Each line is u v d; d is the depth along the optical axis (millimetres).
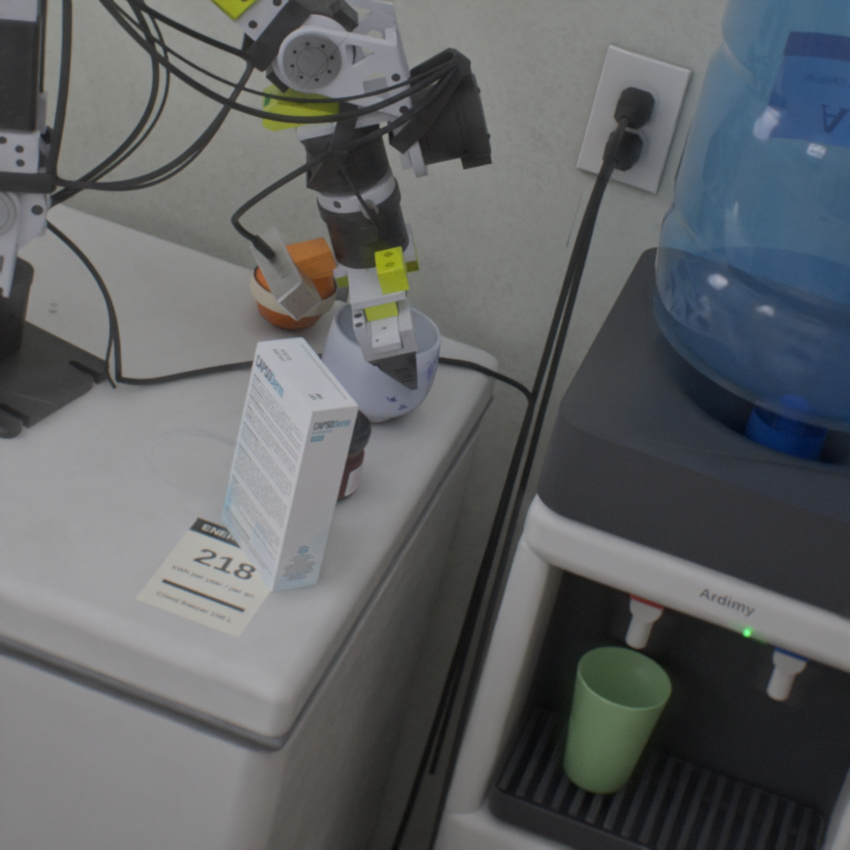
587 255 2026
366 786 2041
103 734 1611
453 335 2096
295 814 1714
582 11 1940
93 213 2159
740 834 1818
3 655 1613
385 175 1757
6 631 1596
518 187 2020
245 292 1984
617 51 1939
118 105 2107
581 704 1793
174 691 1572
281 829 1675
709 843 1844
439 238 2062
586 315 2048
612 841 1792
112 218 2155
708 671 1850
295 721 1587
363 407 1816
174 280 1977
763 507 1643
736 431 1824
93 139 2128
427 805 2311
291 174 1696
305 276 1763
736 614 1684
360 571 1679
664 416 1695
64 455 1724
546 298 2054
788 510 1638
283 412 1600
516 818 1811
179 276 1984
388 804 2325
